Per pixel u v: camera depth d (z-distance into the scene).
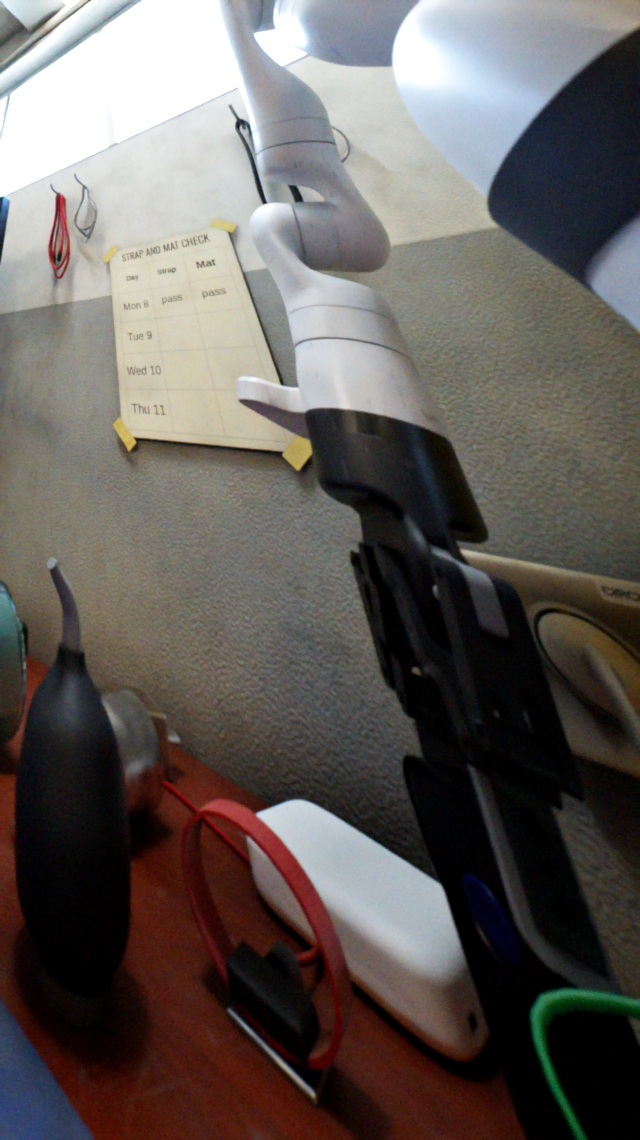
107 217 0.726
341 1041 0.136
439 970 0.161
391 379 0.239
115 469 0.467
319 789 0.262
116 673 0.365
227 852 0.224
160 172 0.695
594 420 0.267
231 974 0.155
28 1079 0.123
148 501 0.424
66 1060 0.131
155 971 0.161
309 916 0.152
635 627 0.202
